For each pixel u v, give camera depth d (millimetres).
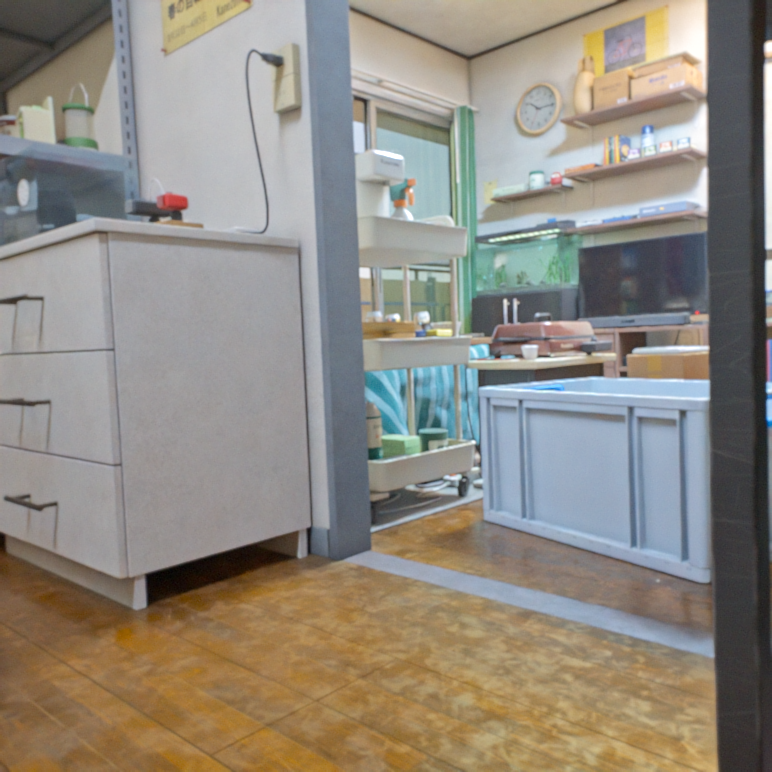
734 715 412
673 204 3868
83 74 2092
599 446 1456
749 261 389
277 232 1547
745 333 393
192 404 1316
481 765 754
